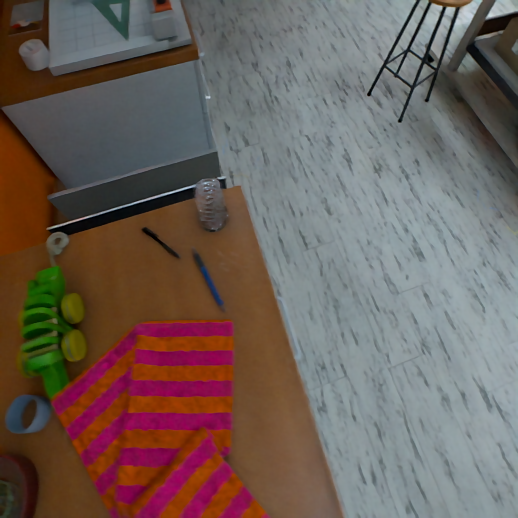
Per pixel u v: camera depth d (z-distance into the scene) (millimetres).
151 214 682
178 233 662
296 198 1774
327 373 1402
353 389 1375
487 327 1476
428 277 1578
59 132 976
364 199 1768
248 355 562
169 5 846
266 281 618
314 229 1694
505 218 1711
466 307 1515
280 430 514
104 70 872
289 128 1986
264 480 487
